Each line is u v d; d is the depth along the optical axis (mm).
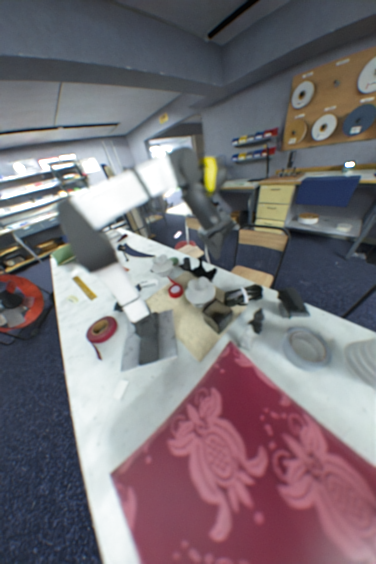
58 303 783
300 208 2173
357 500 174
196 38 1272
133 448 312
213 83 1578
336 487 184
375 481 190
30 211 3309
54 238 3634
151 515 197
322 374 353
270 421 249
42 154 3121
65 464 791
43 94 1574
